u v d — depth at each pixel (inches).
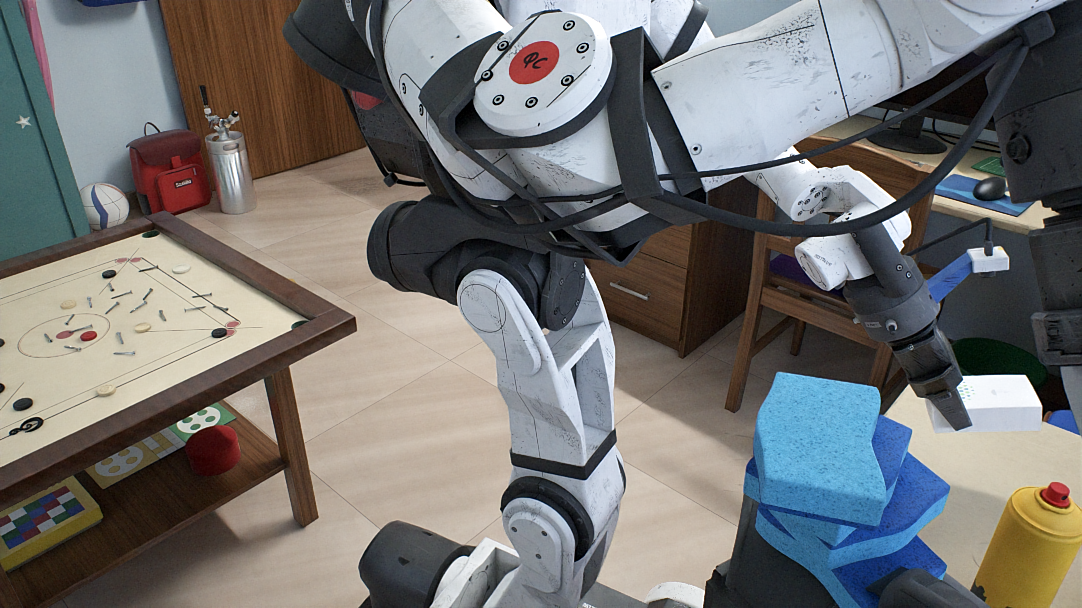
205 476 68.24
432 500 76.43
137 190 133.19
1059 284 13.78
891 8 13.88
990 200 68.44
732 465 80.97
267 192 146.75
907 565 18.42
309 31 23.36
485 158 17.67
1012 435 40.70
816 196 37.29
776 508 17.29
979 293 92.11
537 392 36.85
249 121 146.66
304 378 94.30
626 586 67.45
